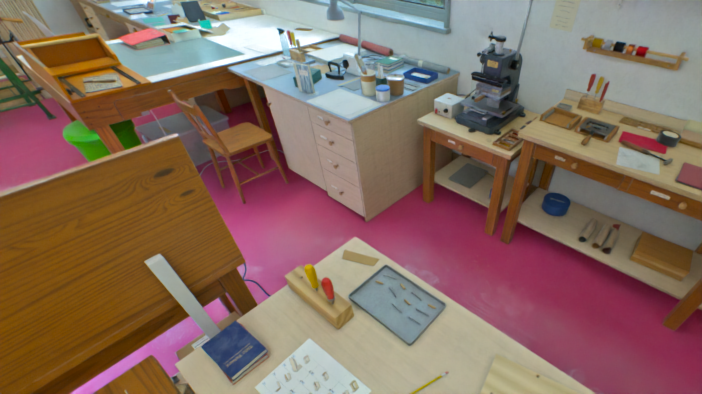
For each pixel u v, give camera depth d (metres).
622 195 2.451
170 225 0.954
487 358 1.068
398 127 2.450
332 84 2.474
